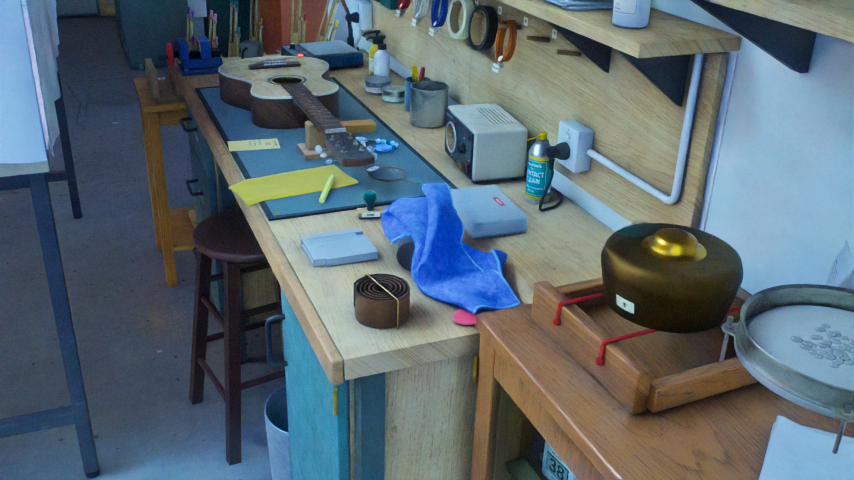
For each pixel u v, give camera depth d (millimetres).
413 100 2201
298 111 2102
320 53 2686
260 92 2152
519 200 1806
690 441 1013
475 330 1335
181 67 2639
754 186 1312
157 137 2897
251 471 2273
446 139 1994
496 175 1875
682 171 1425
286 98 2124
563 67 1742
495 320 1249
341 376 1263
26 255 3340
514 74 1942
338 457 1402
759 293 971
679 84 1394
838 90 1140
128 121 4841
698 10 1373
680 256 1112
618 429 1030
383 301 1307
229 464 2290
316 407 1506
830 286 990
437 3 2214
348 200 1766
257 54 2734
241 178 1871
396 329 1331
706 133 1368
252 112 2170
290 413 1758
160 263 3315
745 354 896
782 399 1094
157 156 2924
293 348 1626
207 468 2278
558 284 1478
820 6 866
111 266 3280
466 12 2040
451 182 1871
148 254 3380
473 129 1834
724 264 1104
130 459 2299
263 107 2134
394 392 1386
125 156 4343
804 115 1200
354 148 1806
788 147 1237
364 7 2771
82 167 4191
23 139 1782
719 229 1401
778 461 969
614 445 1003
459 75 2222
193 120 2602
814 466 964
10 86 1730
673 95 1398
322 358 1295
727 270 1090
